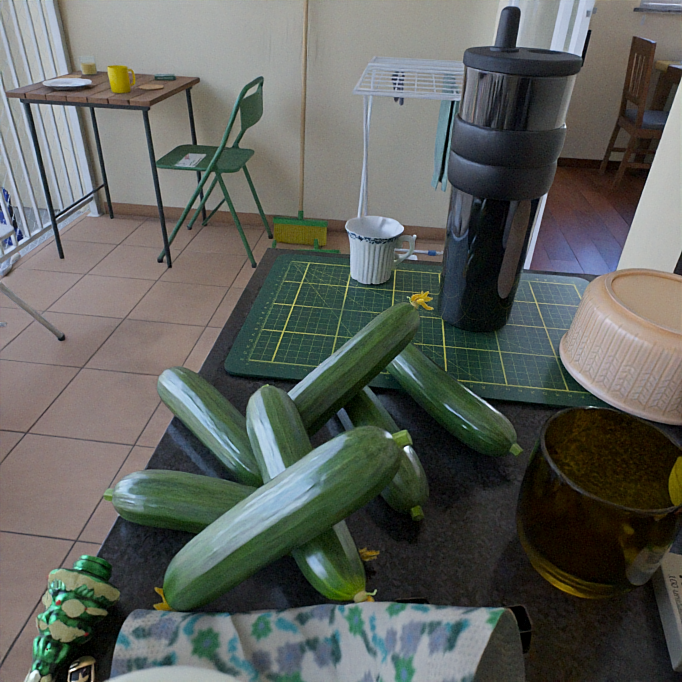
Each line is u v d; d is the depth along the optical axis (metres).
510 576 0.324
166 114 2.818
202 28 2.586
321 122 2.750
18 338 2.094
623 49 3.813
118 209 3.129
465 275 0.504
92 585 0.275
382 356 0.390
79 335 2.125
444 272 0.527
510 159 0.433
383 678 0.222
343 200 2.952
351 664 0.249
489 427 0.386
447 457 0.402
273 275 0.621
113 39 2.657
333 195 2.944
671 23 3.701
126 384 1.888
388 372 0.478
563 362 0.486
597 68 3.893
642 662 0.285
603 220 3.343
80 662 0.266
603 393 0.450
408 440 0.251
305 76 2.568
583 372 0.464
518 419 0.439
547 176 0.451
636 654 0.289
